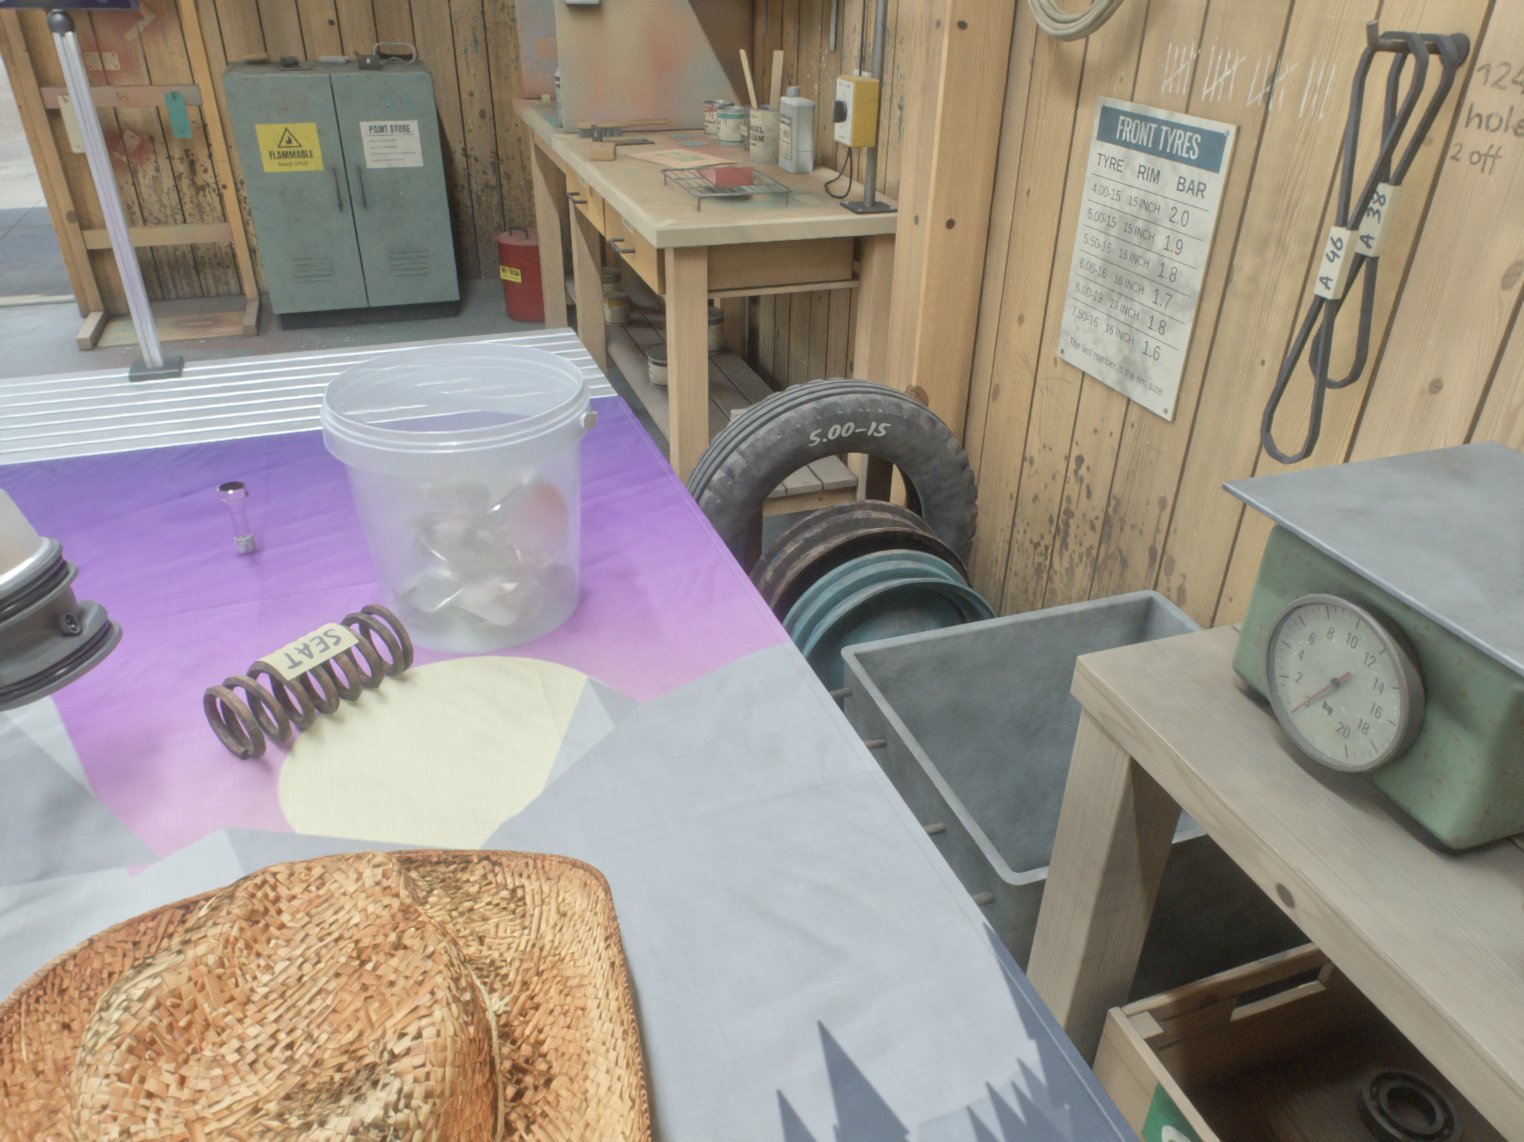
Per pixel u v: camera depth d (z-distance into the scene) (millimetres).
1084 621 1569
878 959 631
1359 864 707
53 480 1145
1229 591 1670
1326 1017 1140
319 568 1001
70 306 4454
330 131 3916
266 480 1156
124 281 1353
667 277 2326
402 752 780
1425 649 689
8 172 6747
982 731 1602
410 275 4247
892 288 2290
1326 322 1308
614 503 1127
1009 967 628
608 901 578
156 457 1200
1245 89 1488
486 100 4601
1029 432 2135
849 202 2407
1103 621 1582
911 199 2150
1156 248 1696
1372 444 1383
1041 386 2070
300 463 1195
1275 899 726
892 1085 562
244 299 4588
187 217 4439
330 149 3944
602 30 3078
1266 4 1433
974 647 1519
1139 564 1870
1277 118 1445
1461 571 694
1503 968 637
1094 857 936
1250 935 1331
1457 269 1238
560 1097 512
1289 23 1409
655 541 1059
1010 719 1610
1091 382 1919
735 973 620
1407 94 1164
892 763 1355
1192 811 795
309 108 3859
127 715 810
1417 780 710
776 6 3017
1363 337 1318
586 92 3142
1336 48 1343
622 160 2826
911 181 2139
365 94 3897
